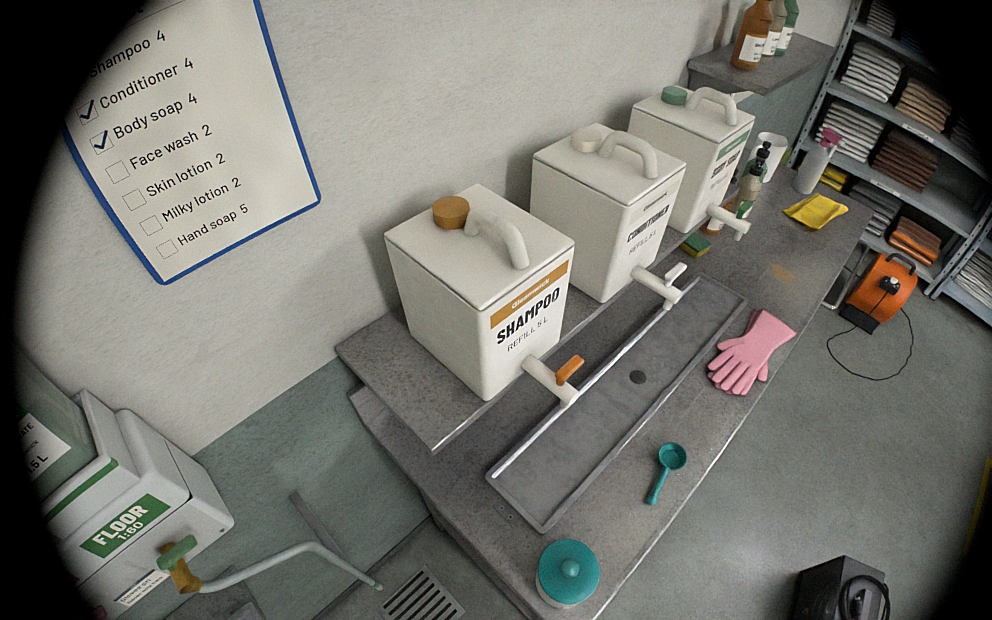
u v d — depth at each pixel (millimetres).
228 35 375
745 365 1021
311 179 538
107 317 442
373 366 722
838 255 1313
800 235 1367
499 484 841
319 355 736
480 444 907
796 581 1494
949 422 1919
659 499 842
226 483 736
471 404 681
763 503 1700
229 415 660
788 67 1071
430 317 637
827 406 1981
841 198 1521
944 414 1948
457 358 655
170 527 516
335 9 439
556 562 675
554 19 672
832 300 2416
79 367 442
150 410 548
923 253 2436
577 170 692
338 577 1334
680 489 855
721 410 966
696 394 991
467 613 1456
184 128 396
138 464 461
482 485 854
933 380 2077
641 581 1526
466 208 591
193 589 511
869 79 2174
